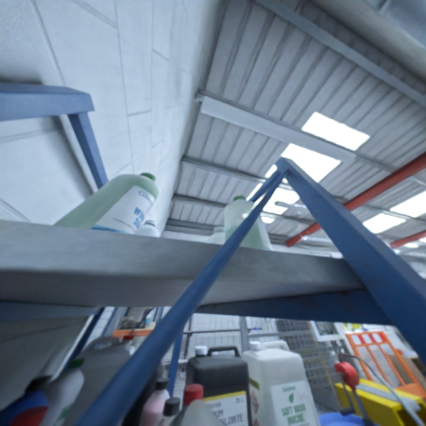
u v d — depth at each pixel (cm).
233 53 137.8
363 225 17.7
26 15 18.9
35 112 18.8
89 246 9.2
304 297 20.6
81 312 55.3
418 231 422.8
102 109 36.6
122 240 10.1
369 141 207.3
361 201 264.3
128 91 44.1
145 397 41.1
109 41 32.0
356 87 161.5
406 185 277.5
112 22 31.2
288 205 198.0
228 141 198.7
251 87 155.5
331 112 177.0
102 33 29.8
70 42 24.8
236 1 114.5
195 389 25.4
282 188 250.1
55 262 8.0
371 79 154.6
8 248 7.8
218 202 290.5
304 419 66.8
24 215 27.1
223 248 9.8
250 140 201.7
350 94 166.1
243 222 12.7
